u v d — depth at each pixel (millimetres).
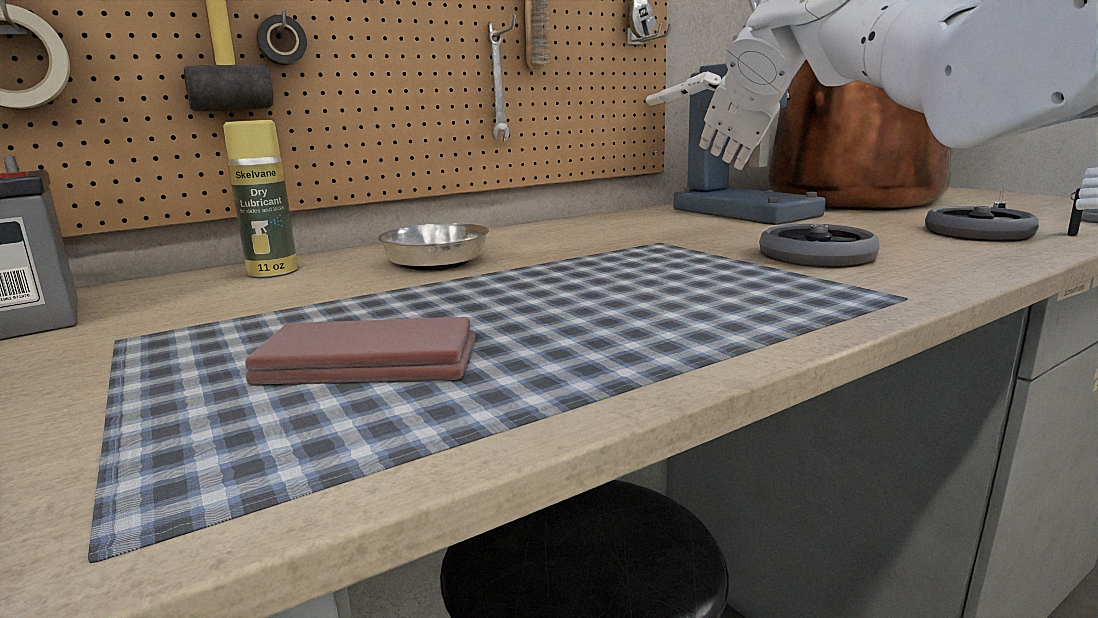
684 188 1221
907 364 956
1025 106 357
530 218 1161
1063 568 1175
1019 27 347
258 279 812
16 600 264
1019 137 1450
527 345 542
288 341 501
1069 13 316
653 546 706
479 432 396
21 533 309
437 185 1024
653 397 438
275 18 817
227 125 764
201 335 598
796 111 1198
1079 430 1003
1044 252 805
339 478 350
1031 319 807
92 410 447
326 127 911
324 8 871
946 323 589
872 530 1062
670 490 1528
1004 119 375
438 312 642
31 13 679
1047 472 961
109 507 328
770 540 1272
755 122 777
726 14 1294
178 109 807
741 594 1377
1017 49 352
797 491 1189
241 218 798
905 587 1026
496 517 351
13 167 598
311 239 961
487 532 739
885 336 536
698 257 836
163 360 537
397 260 812
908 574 1017
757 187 1470
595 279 745
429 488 340
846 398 1060
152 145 801
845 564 1123
